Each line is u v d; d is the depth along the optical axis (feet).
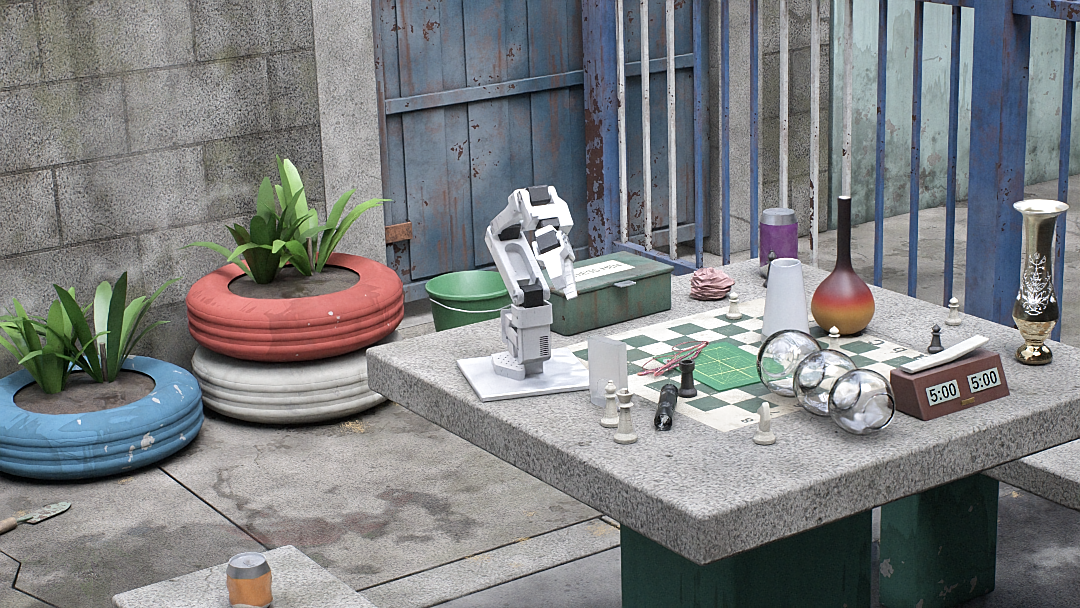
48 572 12.667
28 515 13.606
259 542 13.065
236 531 13.219
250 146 16.335
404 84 17.266
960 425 8.199
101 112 15.496
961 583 11.689
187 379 14.923
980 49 13.774
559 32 18.111
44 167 15.327
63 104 15.297
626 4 18.520
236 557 8.844
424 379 9.073
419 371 9.155
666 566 9.269
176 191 16.036
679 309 9.987
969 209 14.178
